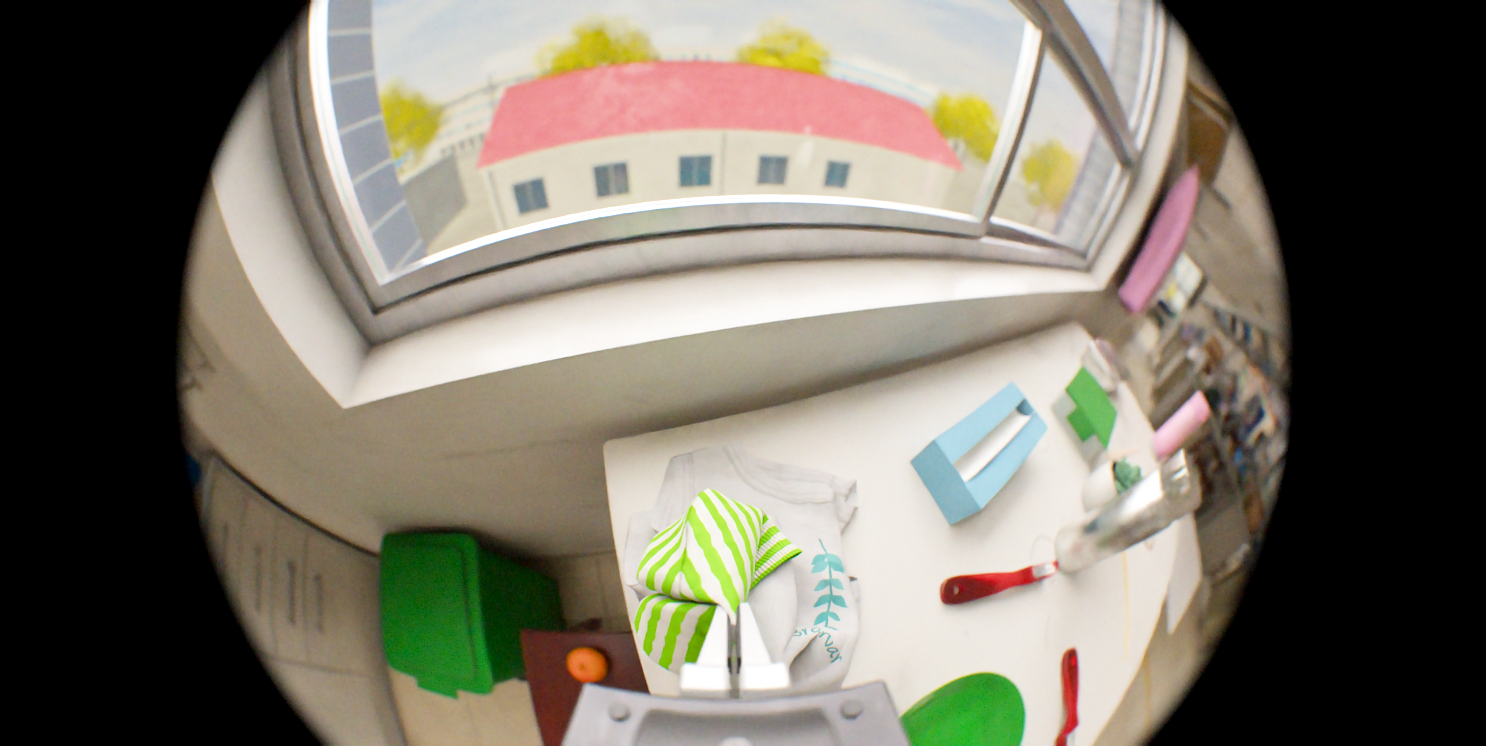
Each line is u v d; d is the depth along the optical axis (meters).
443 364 0.208
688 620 0.123
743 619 0.102
